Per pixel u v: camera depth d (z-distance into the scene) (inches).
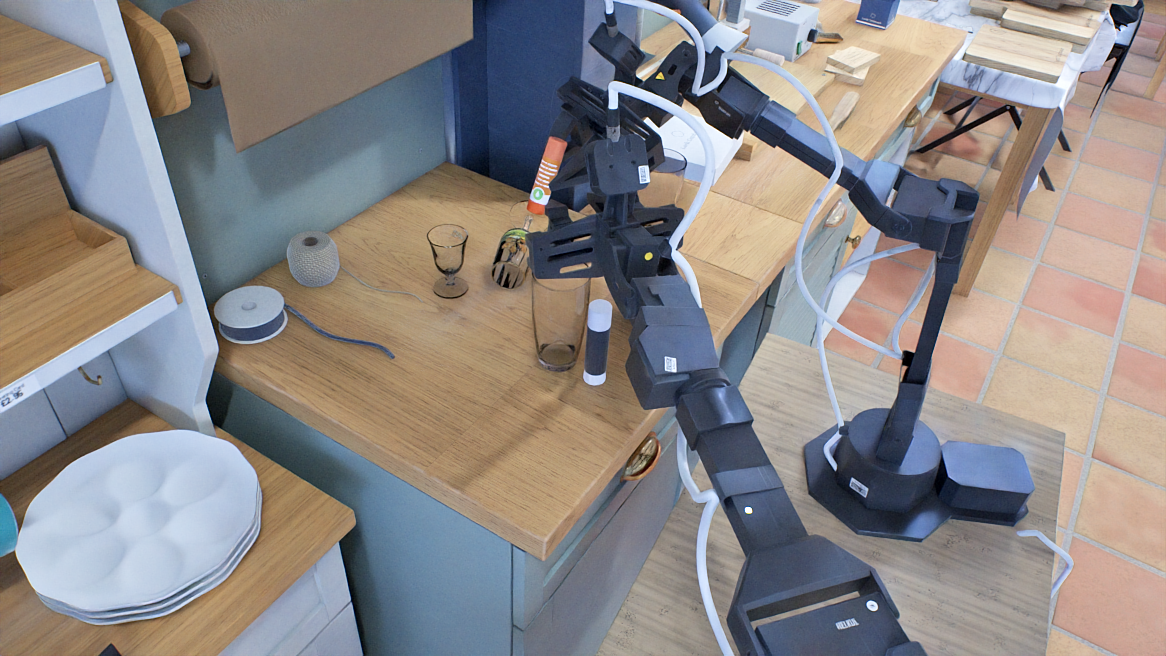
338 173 53.54
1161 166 145.48
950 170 139.96
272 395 44.80
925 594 42.68
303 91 41.70
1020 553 44.91
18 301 32.73
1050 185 136.29
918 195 37.79
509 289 51.34
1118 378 103.32
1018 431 51.70
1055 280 118.10
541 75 58.81
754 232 57.79
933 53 83.44
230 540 38.43
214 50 36.81
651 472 53.39
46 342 33.20
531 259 31.14
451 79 60.94
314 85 42.14
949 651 40.40
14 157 34.24
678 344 26.35
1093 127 155.39
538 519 38.93
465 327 48.69
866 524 45.31
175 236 34.80
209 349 38.74
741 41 59.73
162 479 41.07
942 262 38.19
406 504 43.26
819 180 63.56
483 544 41.17
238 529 38.90
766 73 75.83
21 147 36.79
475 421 43.27
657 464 53.88
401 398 44.18
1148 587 80.88
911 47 84.27
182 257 35.50
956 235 37.04
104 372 44.83
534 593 43.07
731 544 44.27
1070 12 106.65
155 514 39.71
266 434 47.84
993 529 45.99
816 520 45.76
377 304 49.77
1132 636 76.83
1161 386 102.67
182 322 38.01
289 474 43.55
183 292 36.37
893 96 75.43
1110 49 118.92
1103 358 105.99
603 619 59.03
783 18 77.19
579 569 48.23
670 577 42.57
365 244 54.17
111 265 35.53
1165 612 78.92
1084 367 104.49
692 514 45.58
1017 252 122.83
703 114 39.93
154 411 45.77
